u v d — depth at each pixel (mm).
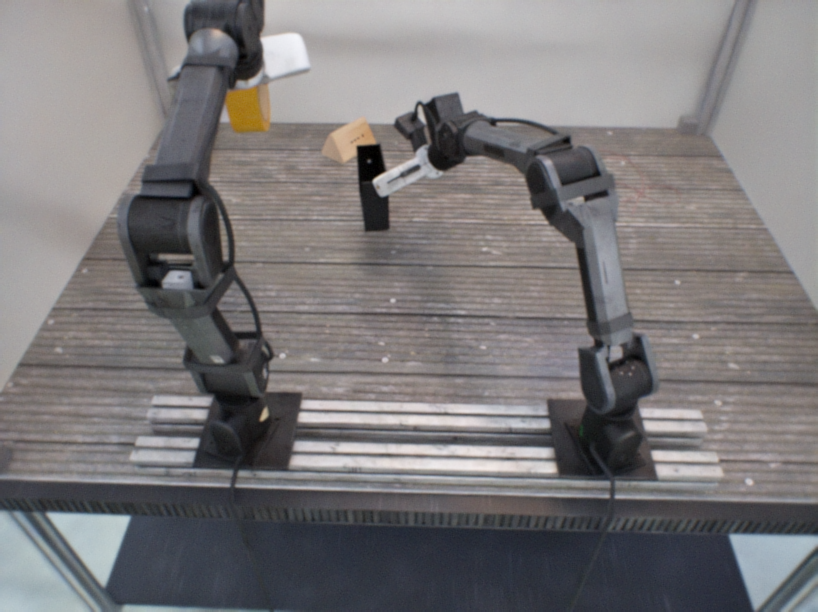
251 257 1325
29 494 940
